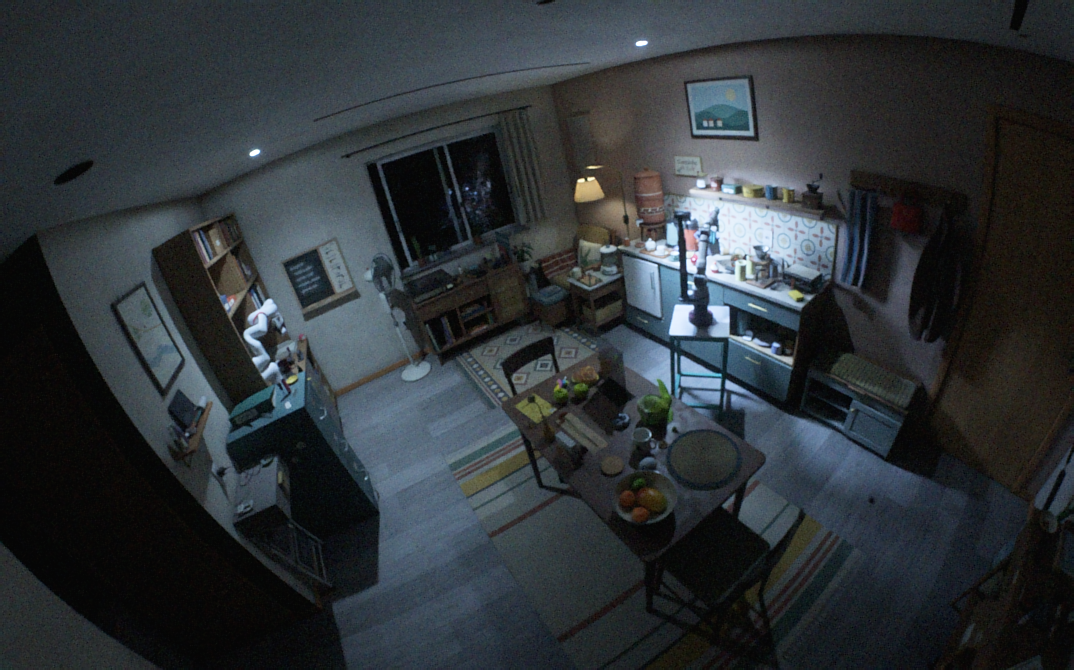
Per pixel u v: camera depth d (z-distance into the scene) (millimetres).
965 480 1426
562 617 1679
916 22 789
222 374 2074
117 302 1132
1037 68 479
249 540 1543
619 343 3726
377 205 3569
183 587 1302
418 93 2232
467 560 2081
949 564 1105
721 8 1119
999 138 862
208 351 1982
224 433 1859
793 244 2367
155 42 333
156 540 1179
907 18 779
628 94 3054
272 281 3214
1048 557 409
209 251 2036
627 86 3013
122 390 1032
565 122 4003
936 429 1712
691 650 1369
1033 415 1011
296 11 524
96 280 1005
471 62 1686
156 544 1137
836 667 1019
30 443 705
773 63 1845
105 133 486
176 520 1216
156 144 802
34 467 722
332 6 574
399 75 1512
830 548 1552
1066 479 668
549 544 2088
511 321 4570
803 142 1963
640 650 1438
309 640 1631
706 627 1448
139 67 365
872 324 2018
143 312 1363
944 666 608
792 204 2069
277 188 2956
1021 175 822
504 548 2116
